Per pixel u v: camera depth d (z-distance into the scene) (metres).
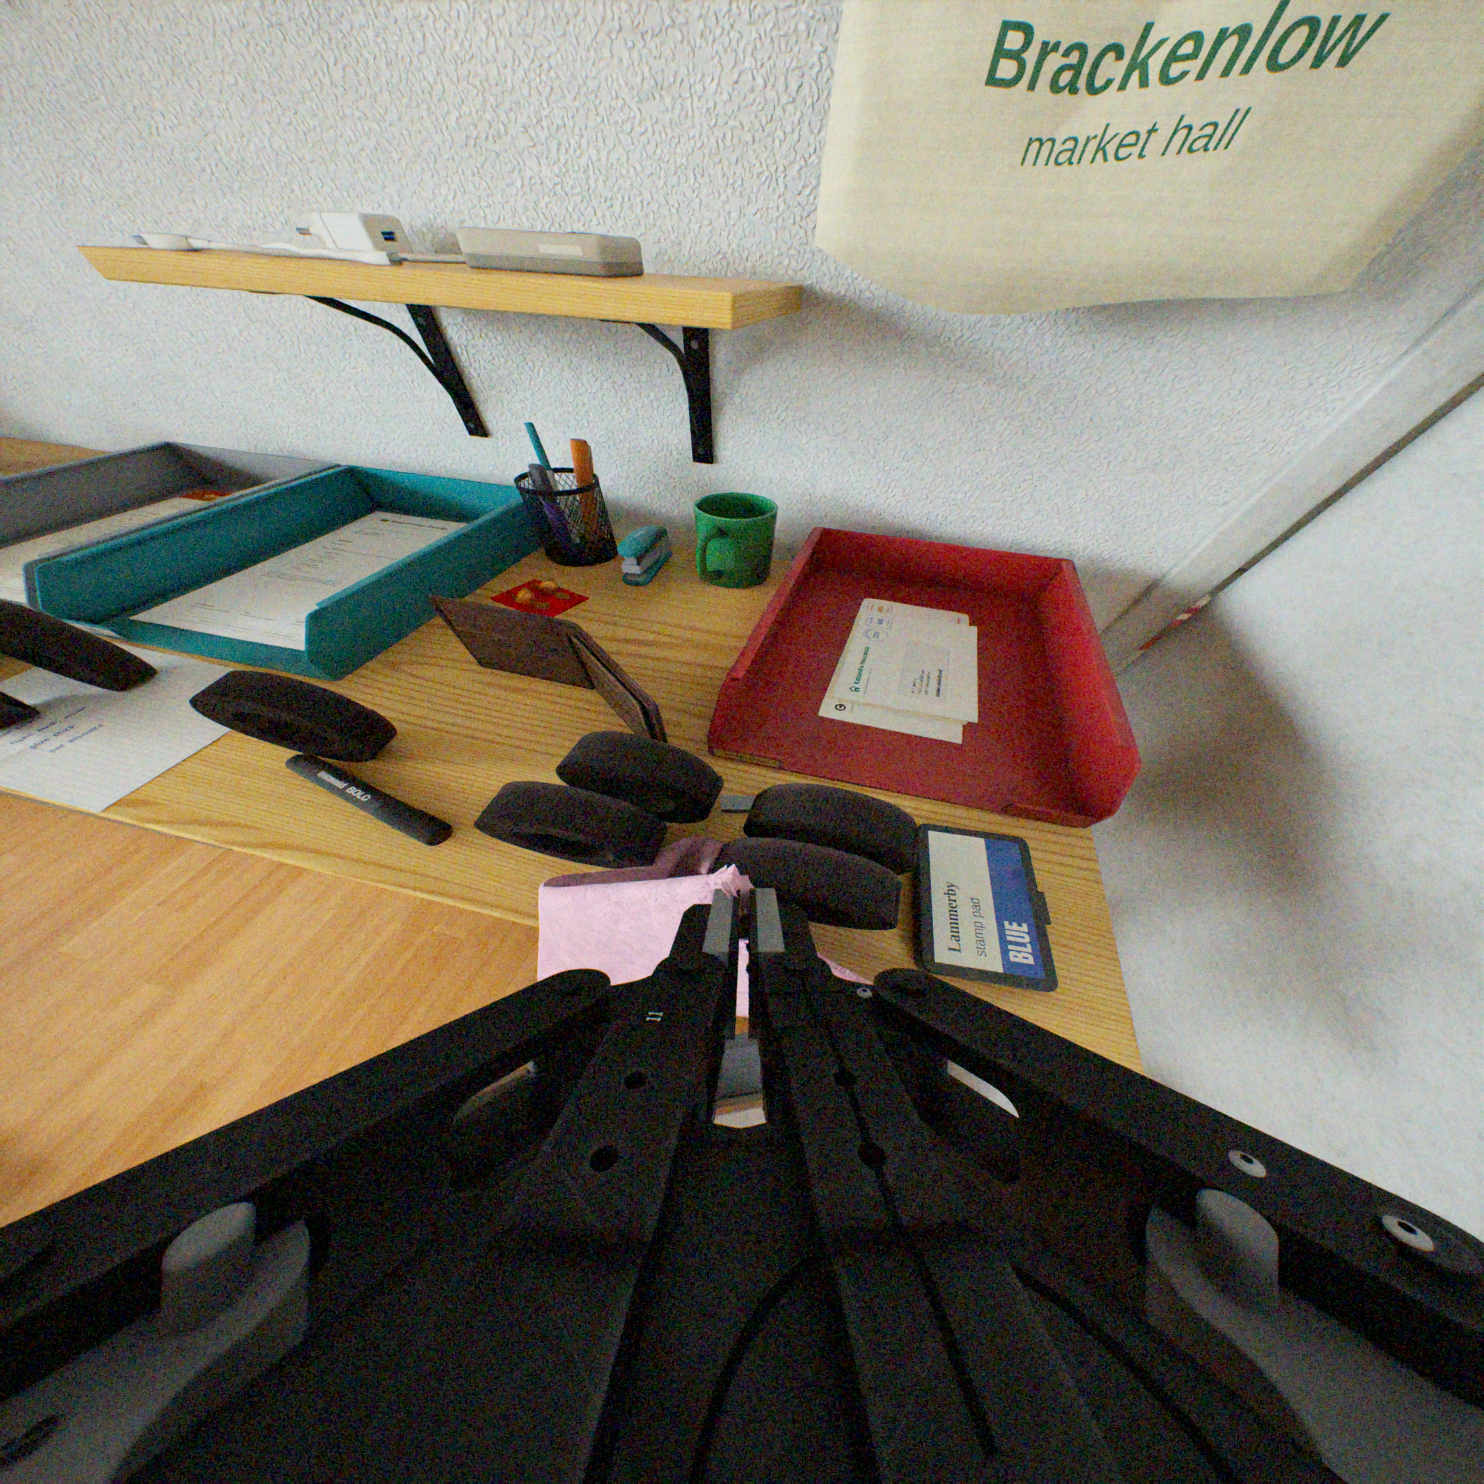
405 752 0.321
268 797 0.292
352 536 0.529
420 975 0.789
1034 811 0.292
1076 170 0.234
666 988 0.074
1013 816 0.305
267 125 0.337
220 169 0.365
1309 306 0.302
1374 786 0.300
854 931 0.249
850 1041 0.056
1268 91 0.204
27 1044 0.702
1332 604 0.364
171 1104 0.662
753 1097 0.319
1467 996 0.234
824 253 0.331
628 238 0.299
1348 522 0.373
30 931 0.812
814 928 0.249
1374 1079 0.257
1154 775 0.488
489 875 0.262
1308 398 0.341
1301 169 0.220
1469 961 0.237
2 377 0.599
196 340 0.495
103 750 0.311
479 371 0.457
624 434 0.481
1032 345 0.349
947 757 0.334
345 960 0.801
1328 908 0.303
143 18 0.305
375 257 0.280
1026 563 0.460
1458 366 0.303
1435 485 0.321
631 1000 0.077
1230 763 0.406
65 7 0.309
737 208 0.321
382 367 0.476
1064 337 0.341
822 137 0.286
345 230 0.339
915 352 0.368
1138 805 0.497
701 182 0.314
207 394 0.552
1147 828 0.474
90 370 0.559
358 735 0.276
